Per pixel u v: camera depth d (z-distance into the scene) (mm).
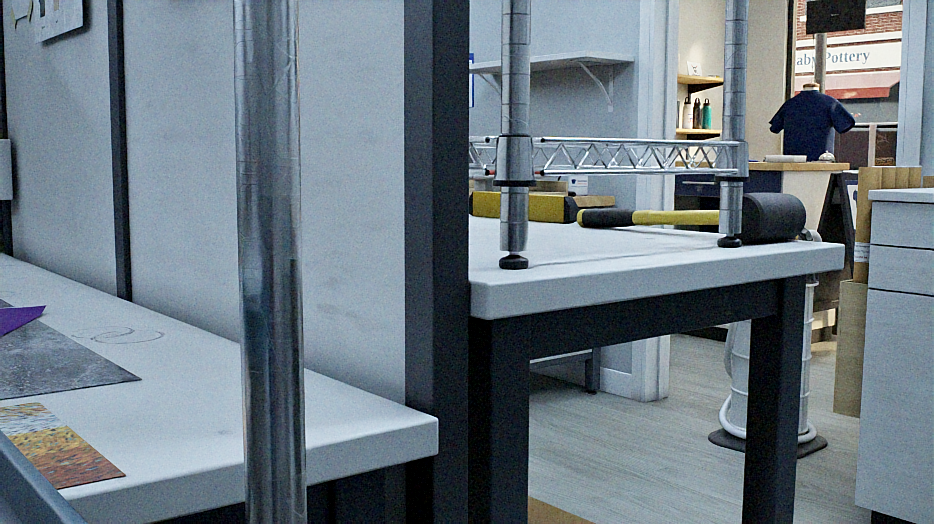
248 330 352
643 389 3597
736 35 977
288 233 349
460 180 719
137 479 564
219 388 787
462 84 711
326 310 861
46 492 183
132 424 679
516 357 787
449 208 714
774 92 6867
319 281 868
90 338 995
